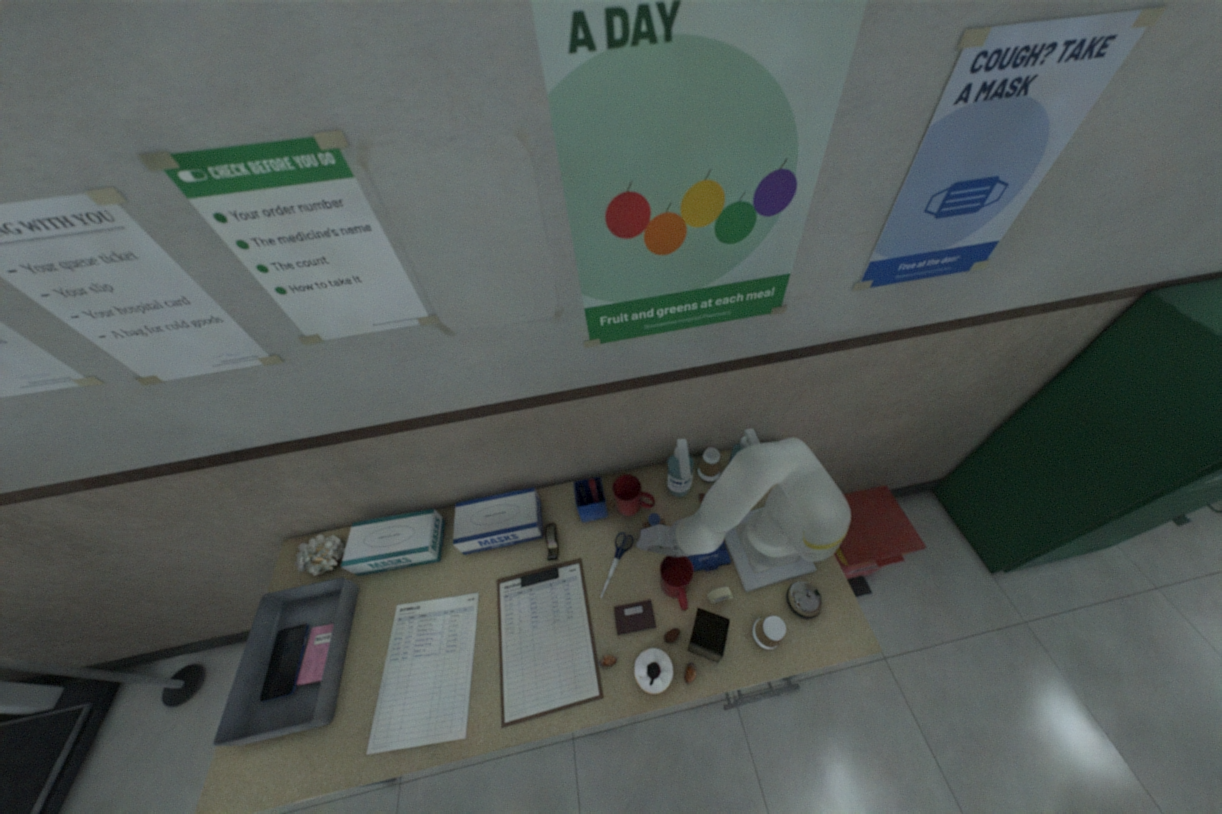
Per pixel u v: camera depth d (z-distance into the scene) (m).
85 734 1.513
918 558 1.800
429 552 1.080
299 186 0.555
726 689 0.928
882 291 0.923
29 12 0.404
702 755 1.430
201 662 1.677
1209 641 1.567
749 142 0.627
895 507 1.567
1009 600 1.683
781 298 0.878
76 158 0.490
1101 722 1.437
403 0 0.447
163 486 0.937
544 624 1.022
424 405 0.908
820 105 0.607
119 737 1.536
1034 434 1.470
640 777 1.403
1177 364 1.083
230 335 0.695
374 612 1.061
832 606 1.022
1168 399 1.112
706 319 0.880
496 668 0.973
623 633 0.999
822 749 1.426
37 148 0.477
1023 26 0.580
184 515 1.029
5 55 0.421
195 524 1.065
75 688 1.600
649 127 0.585
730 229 0.731
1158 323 1.104
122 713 1.582
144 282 0.606
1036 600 1.679
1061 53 0.617
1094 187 0.822
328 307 0.692
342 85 0.488
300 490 1.046
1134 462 1.207
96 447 0.817
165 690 1.610
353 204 0.584
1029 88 0.647
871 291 0.916
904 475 1.794
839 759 1.408
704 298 0.836
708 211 0.697
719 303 0.854
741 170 0.656
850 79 0.590
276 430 0.877
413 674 0.971
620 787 1.389
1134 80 0.674
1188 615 1.623
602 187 0.634
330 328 0.722
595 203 0.650
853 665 1.571
